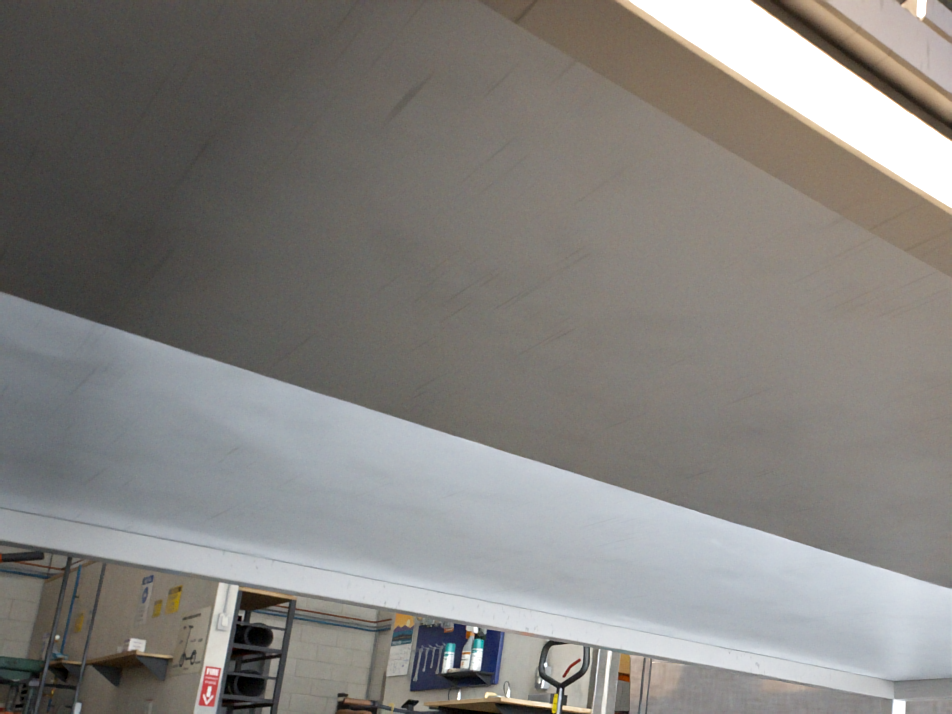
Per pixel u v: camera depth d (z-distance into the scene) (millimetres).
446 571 1295
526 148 453
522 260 542
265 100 441
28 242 577
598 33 337
